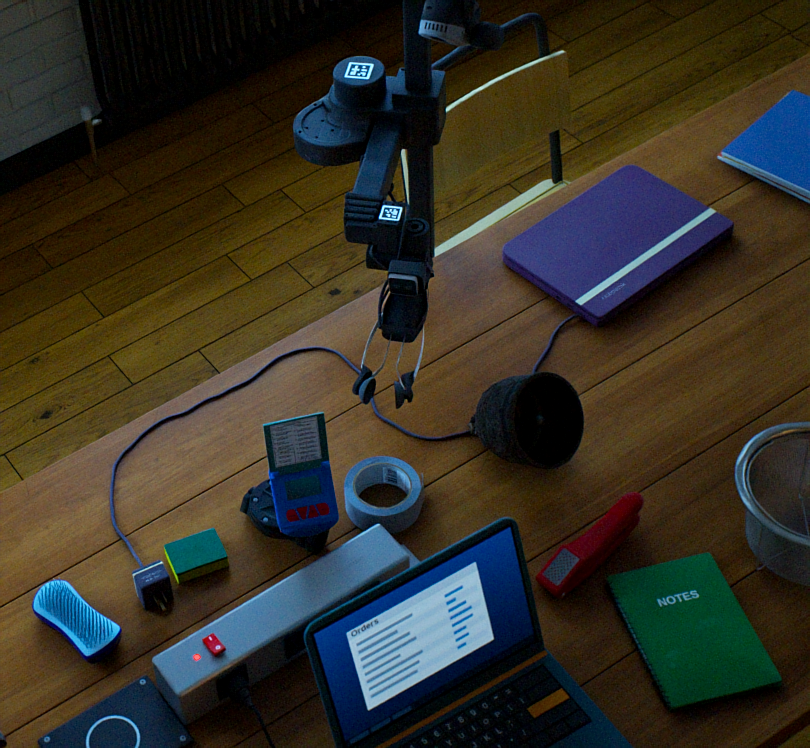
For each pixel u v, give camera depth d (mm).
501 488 2402
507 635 2142
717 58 4237
